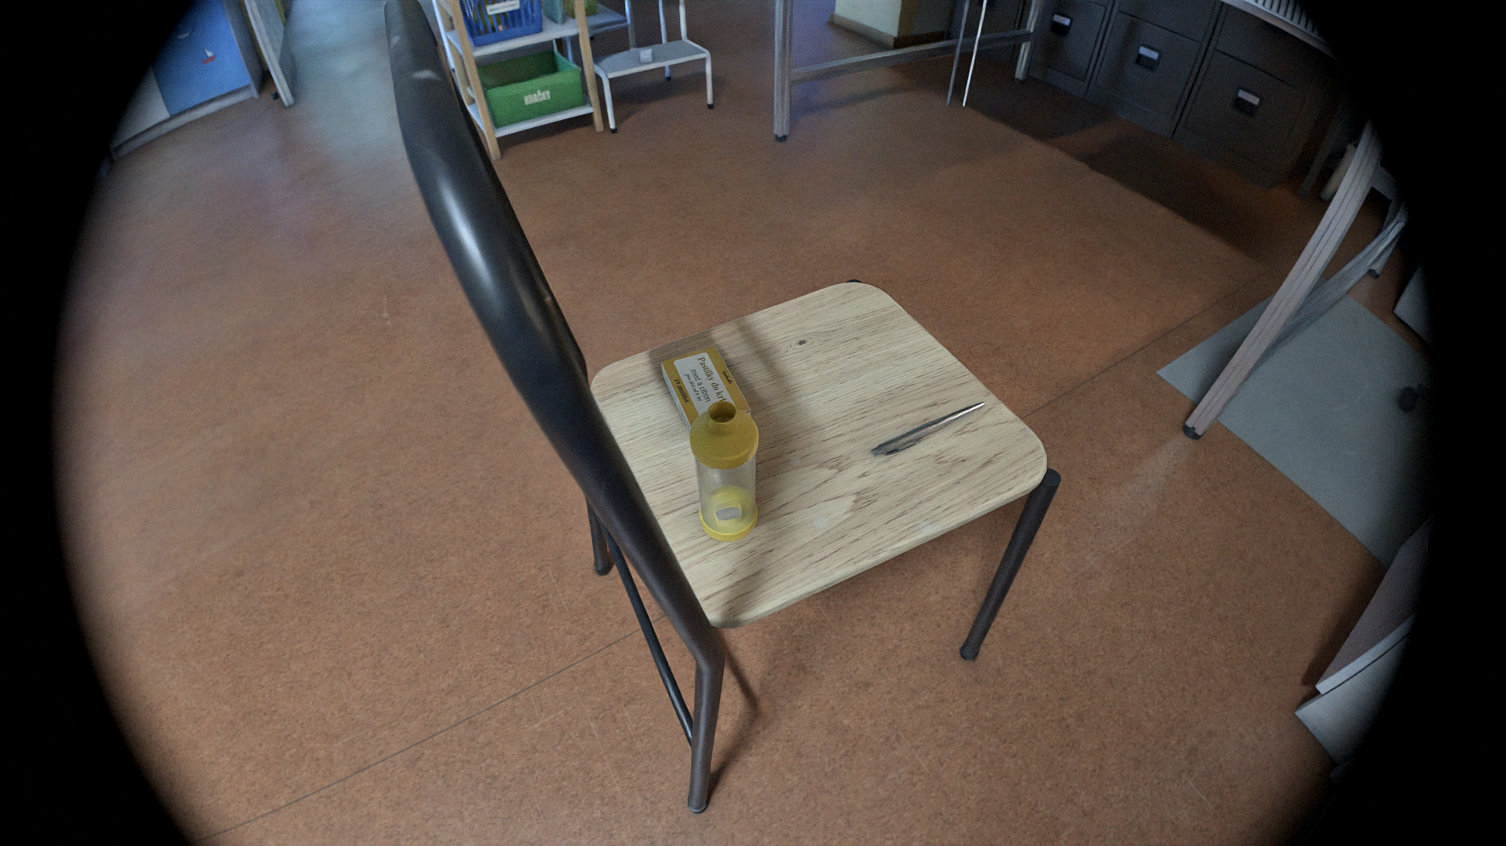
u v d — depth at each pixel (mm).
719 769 798
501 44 1778
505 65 2078
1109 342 1353
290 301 1510
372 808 753
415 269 1582
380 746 809
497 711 847
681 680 878
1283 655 862
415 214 1779
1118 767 778
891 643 910
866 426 596
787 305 723
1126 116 2236
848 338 683
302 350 1377
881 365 653
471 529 1050
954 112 2218
